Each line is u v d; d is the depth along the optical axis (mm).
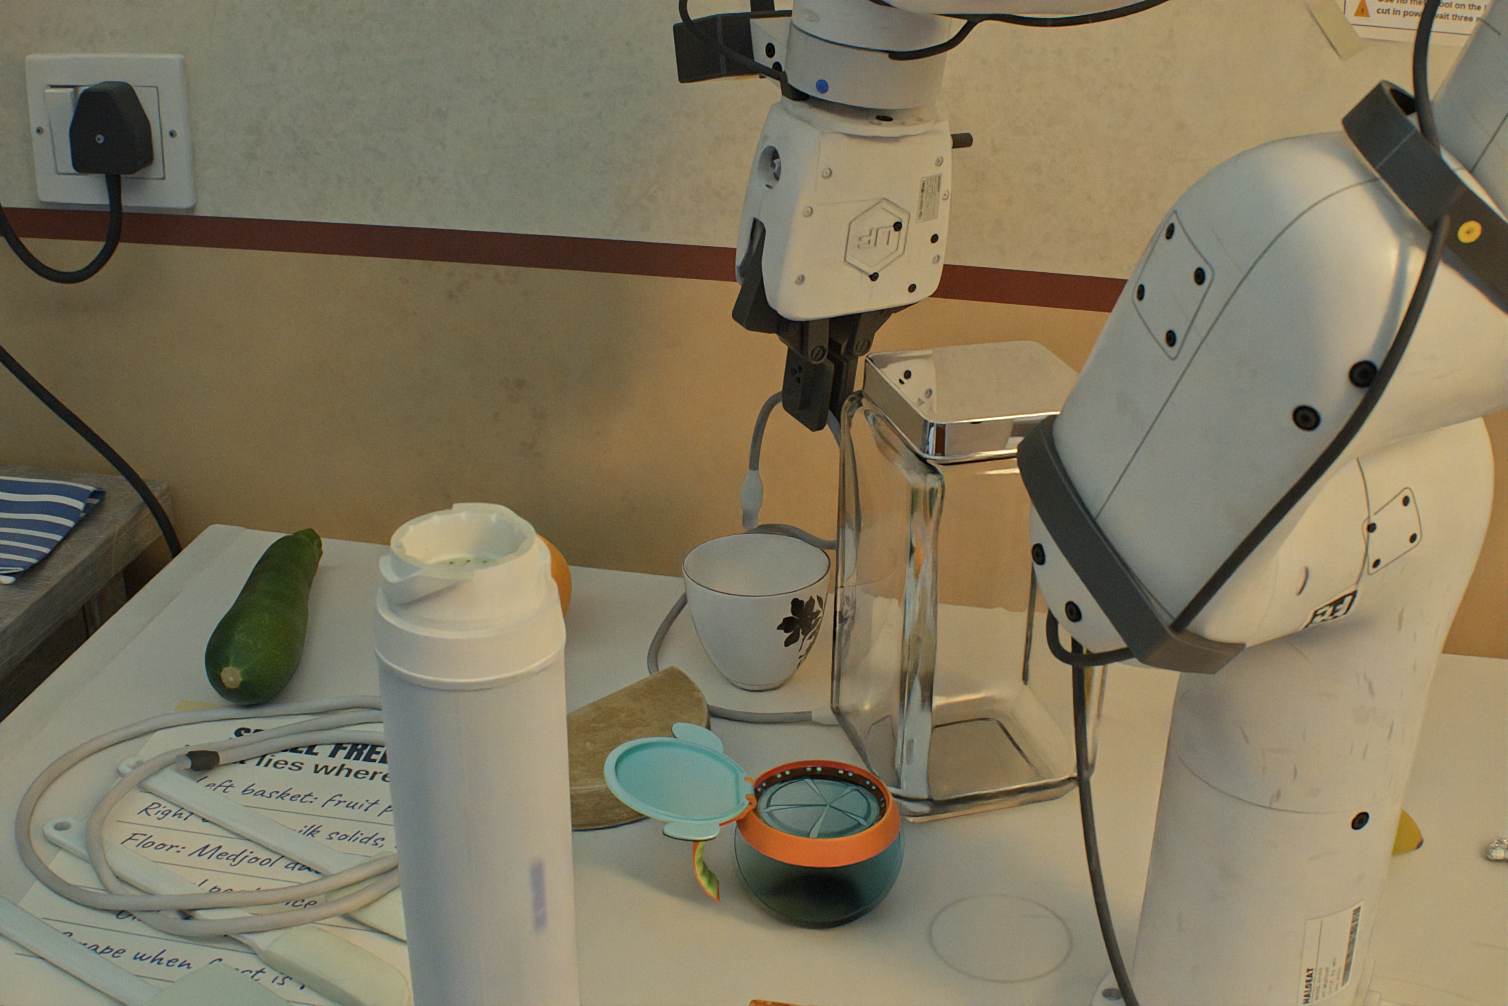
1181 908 681
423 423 1196
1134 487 549
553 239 1125
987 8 754
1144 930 713
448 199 1129
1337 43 981
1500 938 806
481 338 1163
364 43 1097
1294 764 630
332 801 903
